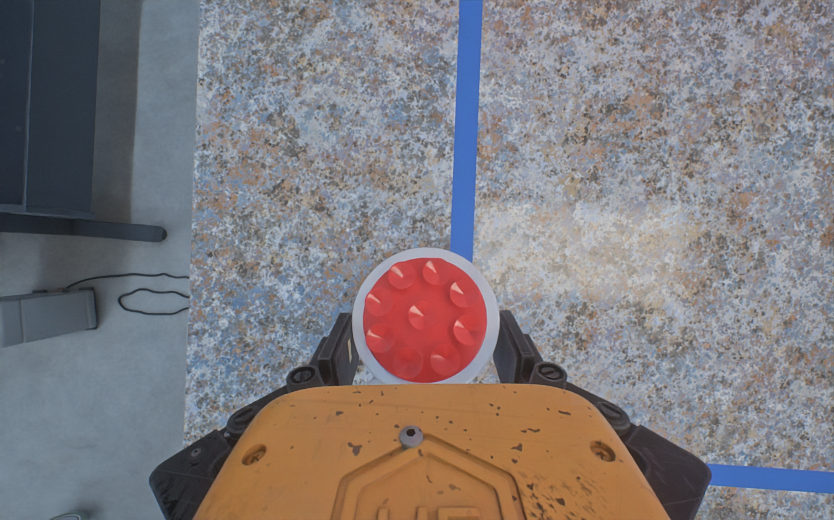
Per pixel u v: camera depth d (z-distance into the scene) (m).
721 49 0.248
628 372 0.256
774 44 0.249
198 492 0.087
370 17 0.246
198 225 0.251
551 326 0.255
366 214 0.251
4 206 0.599
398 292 0.156
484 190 0.251
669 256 0.254
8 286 1.023
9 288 1.023
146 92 1.005
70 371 1.033
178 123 1.009
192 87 1.005
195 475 0.092
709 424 0.258
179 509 0.083
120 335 1.030
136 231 0.944
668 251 0.253
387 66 0.248
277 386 0.255
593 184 0.251
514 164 0.251
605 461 0.072
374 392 0.091
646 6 0.247
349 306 0.254
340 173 0.250
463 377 0.142
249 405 0.114
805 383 0.257
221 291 0.253
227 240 0.251
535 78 0.248
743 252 0.254
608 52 0.248
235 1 0.245
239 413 0.108
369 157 0.250
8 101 0.704
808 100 0.250
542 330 0.255
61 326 0.913
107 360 1.032
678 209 0.252
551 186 0.251
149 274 1.024
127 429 1.040
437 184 0.251
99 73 1.002
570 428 0.079
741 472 0.259
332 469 0.070
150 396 1.036
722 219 0.253
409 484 0.067
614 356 0.256
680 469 0.091
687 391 0.257
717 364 0.257
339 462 0.071
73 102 0.666
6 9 0.698
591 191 0.252
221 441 0.102
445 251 0.161
